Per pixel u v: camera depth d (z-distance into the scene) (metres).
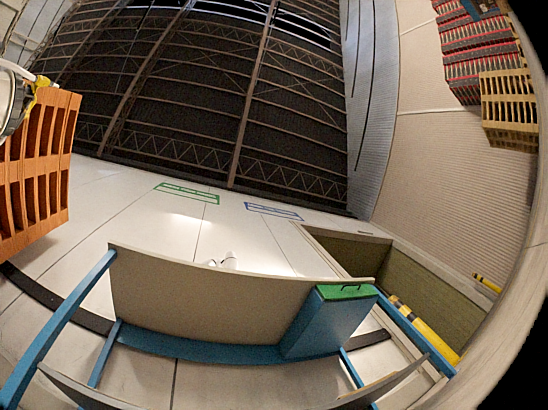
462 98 2.440
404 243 4.448
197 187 5.132
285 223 4.009
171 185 4.600
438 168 3.685
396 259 4.308
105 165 4.660
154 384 0.581
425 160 4.207
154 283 0.837
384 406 0.403
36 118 0.807
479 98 1.896
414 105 4.681
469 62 1.695
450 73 2.410
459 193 2.876
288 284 0.911
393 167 5.620
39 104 0.790
